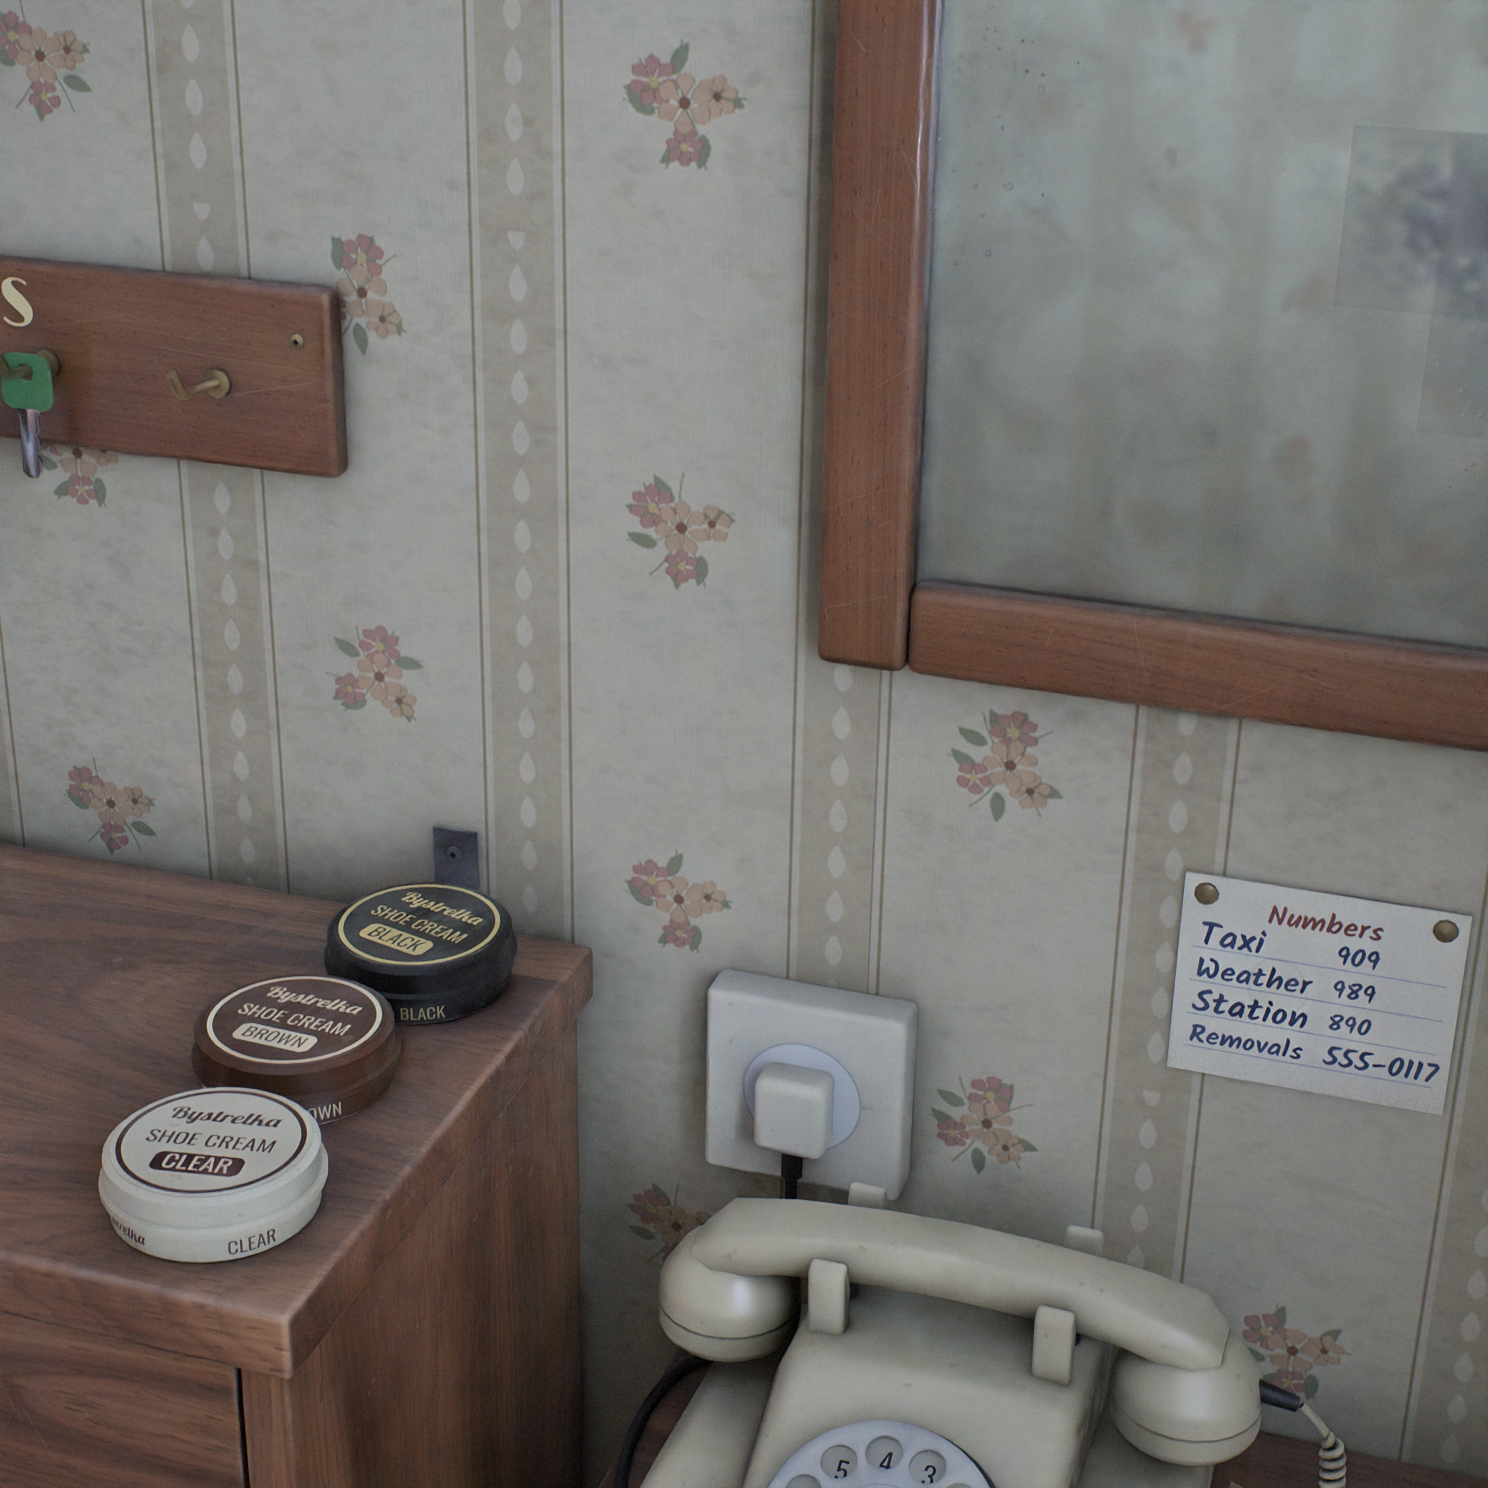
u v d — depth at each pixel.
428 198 0.935
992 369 0.877
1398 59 0.795
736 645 0.966
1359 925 0.926
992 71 0.837
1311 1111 0.964
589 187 0.913
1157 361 0.857
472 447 0.969
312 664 1.031
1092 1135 0.999
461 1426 0.974
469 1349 0.971
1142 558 0.886
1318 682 0.873
